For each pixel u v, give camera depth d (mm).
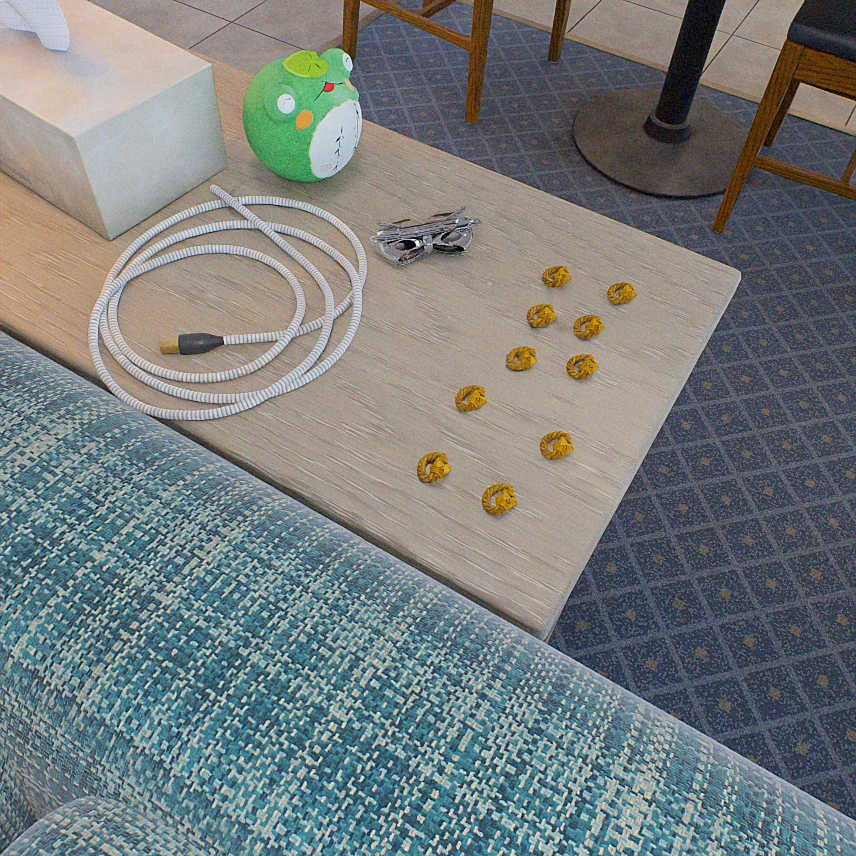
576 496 471
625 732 323
